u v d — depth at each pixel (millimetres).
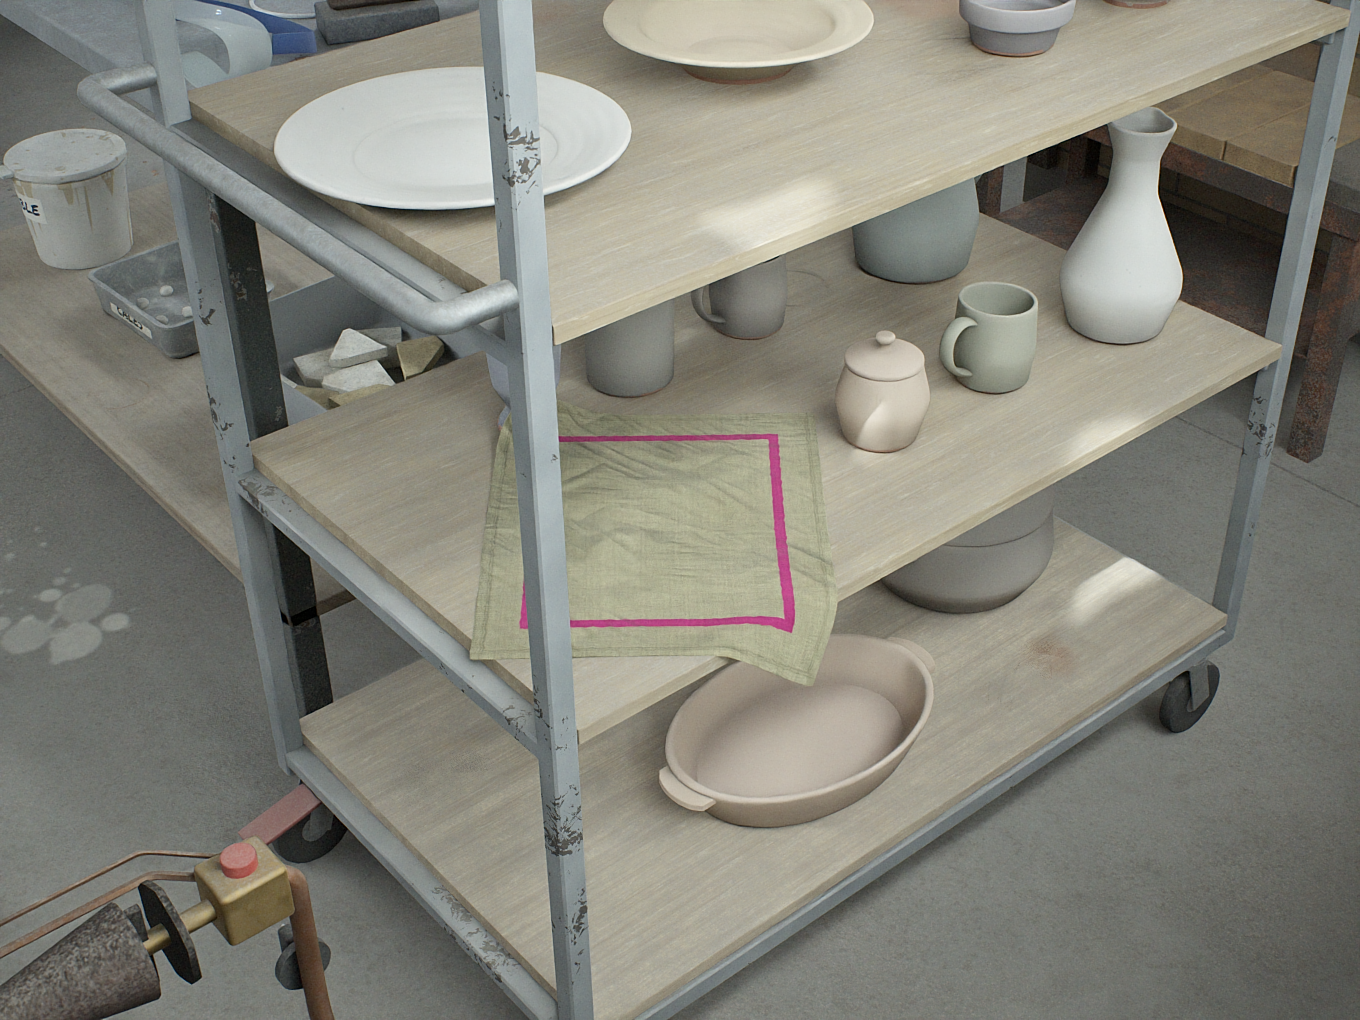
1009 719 1992
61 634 2427
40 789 2180
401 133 1479
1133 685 2058
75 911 1084
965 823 2116
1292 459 2749
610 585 1591
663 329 1822
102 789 2179
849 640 2016
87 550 2586
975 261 2102
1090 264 1894
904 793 1898
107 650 2398
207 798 2164
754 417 1820
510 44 1099
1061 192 3159
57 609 2473
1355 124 2681
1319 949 1953
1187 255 2955
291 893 1100
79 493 2707
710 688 1955
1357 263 2555
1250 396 2902
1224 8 1730
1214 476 2713
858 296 2034
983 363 1829
